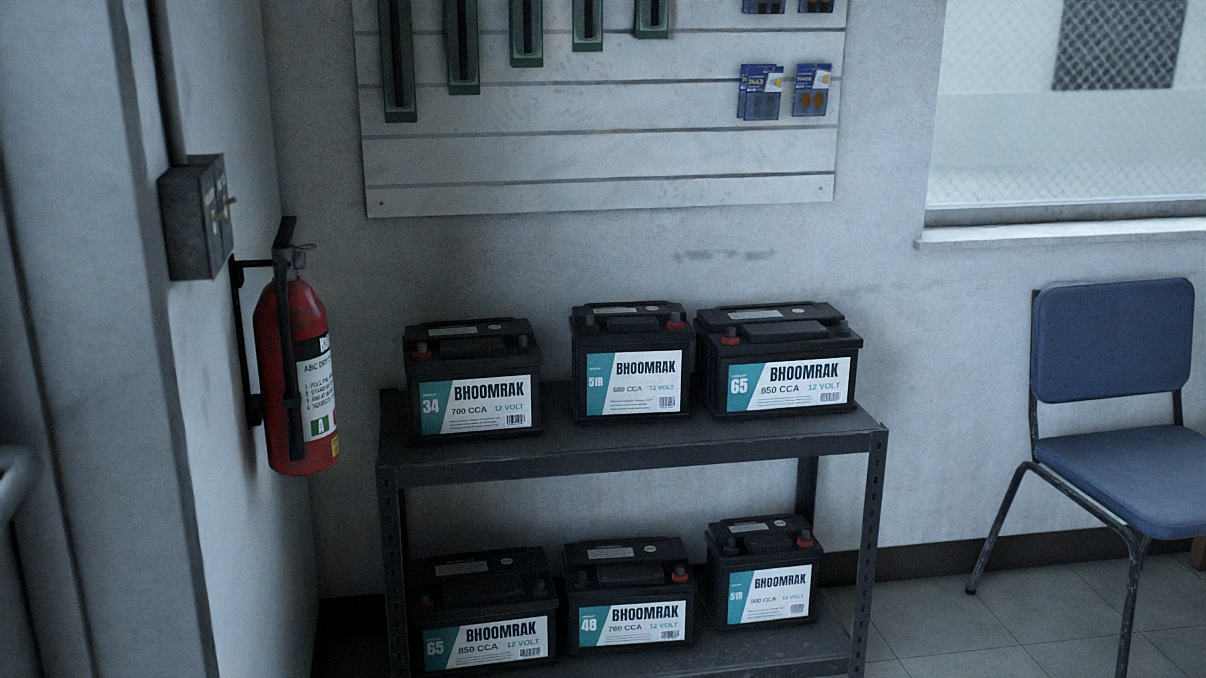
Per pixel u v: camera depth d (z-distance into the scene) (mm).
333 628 2483
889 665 2390
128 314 1045
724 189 2275
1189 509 2124
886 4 2222
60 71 963
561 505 2484
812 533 2562
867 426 2122
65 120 977
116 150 993
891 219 2387
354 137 2125
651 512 2532
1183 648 2453
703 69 2182
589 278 2310
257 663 1590
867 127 2305
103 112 980
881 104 2293
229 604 1406
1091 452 2360
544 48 2113
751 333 2110
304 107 2090
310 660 2212
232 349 1529
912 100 2302
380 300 2246
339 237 2187
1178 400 2520
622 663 2252
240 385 1577
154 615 1158
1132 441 2416
